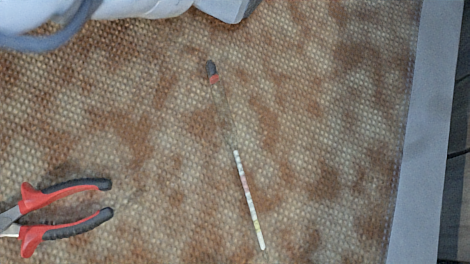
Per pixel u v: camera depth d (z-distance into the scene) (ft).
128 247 1.346
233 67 1.566
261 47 1.602
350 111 1.561
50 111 1.448
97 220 1.297
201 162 1.448
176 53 1.558
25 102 1.449
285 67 1.587
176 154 1.448
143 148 1.442
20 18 0.373
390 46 1.658
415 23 1.699
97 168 1.408
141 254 1.344
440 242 1.619
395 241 1.442
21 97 1.453
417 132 1.567
